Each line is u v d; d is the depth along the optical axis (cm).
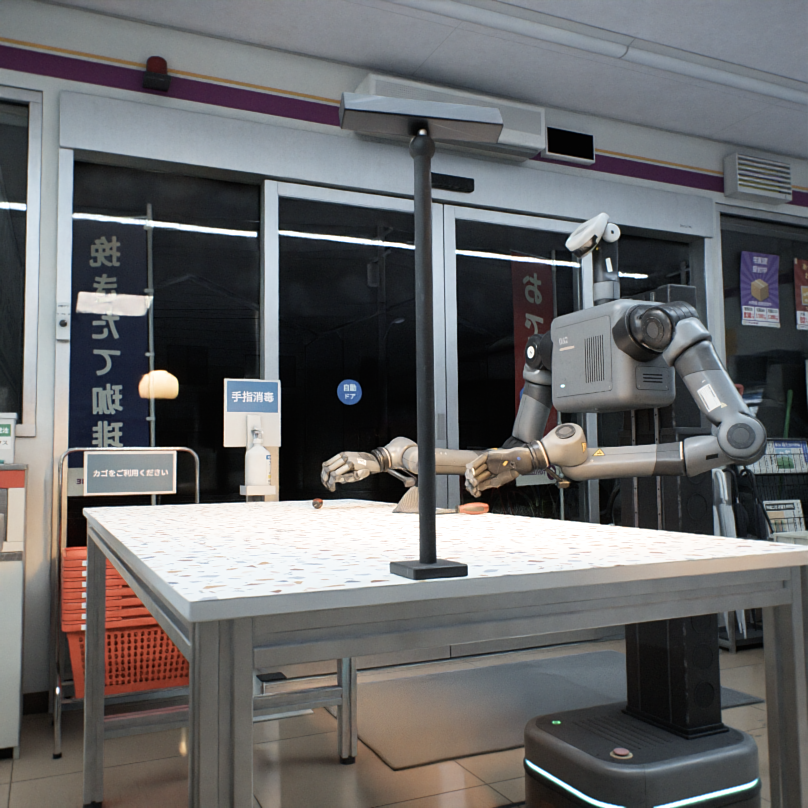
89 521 204.4
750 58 356.7
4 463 252.6
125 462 289.7
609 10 317.2
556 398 198.6
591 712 201.3
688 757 170.4
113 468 287.8
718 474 398.0
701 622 185.9
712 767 170.6
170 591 74.8
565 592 82.7
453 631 76.9
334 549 103.9
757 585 95.6
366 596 72.3
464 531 128.2
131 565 114.2
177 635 76.7
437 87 351.9
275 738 257.8
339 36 334.1
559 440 167.0
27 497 290.9
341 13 317.0
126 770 232.3
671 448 164.7
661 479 191.2
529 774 187.9
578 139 400.8
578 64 360.2
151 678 259.6
